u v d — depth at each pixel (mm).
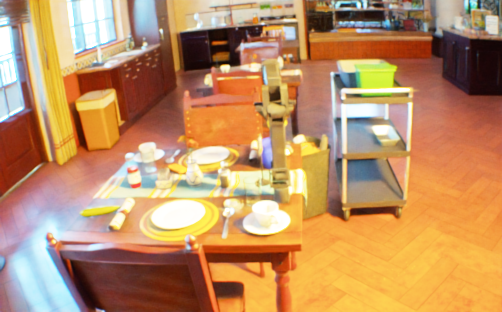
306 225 2771
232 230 1403
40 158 4326
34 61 3948
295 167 1838
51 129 4110
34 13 3626
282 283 1423
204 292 1027
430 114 4752
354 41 8503
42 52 3801
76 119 4781
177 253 974
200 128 2429
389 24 8290
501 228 2404
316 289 2155
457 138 3960
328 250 2478
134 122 5455
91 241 1392
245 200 1596
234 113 2388
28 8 3709
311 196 2767
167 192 1714
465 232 2440
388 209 2842
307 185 2718
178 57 9149
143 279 1056
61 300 2164
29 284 2302
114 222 1431
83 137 4933
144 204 1632
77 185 3711
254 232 1351
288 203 1544
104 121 4439
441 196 2915
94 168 4075
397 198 2673
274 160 1487
